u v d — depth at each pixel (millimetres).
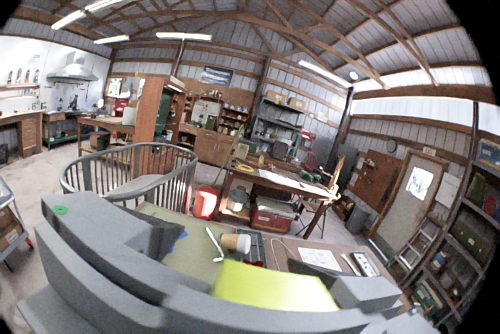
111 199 617
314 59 3530
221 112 4074
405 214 1709
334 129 4249
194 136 4491
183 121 4061
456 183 674
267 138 3870
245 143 2418
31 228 668
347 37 2062
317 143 4248
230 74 3894
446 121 882
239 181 2708
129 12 2257
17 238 366
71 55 1863
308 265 90
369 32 1491
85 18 1564
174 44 3589
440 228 846
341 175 3868
